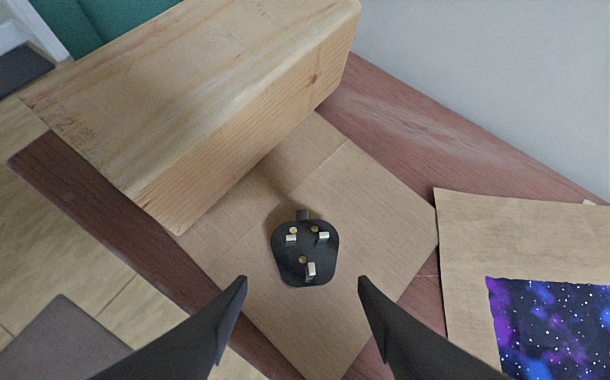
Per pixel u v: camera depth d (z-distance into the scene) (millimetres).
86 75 162
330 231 217
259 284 215
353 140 281
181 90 167
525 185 284
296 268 203
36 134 1093
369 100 303
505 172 287
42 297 888
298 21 201
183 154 156
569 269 251
